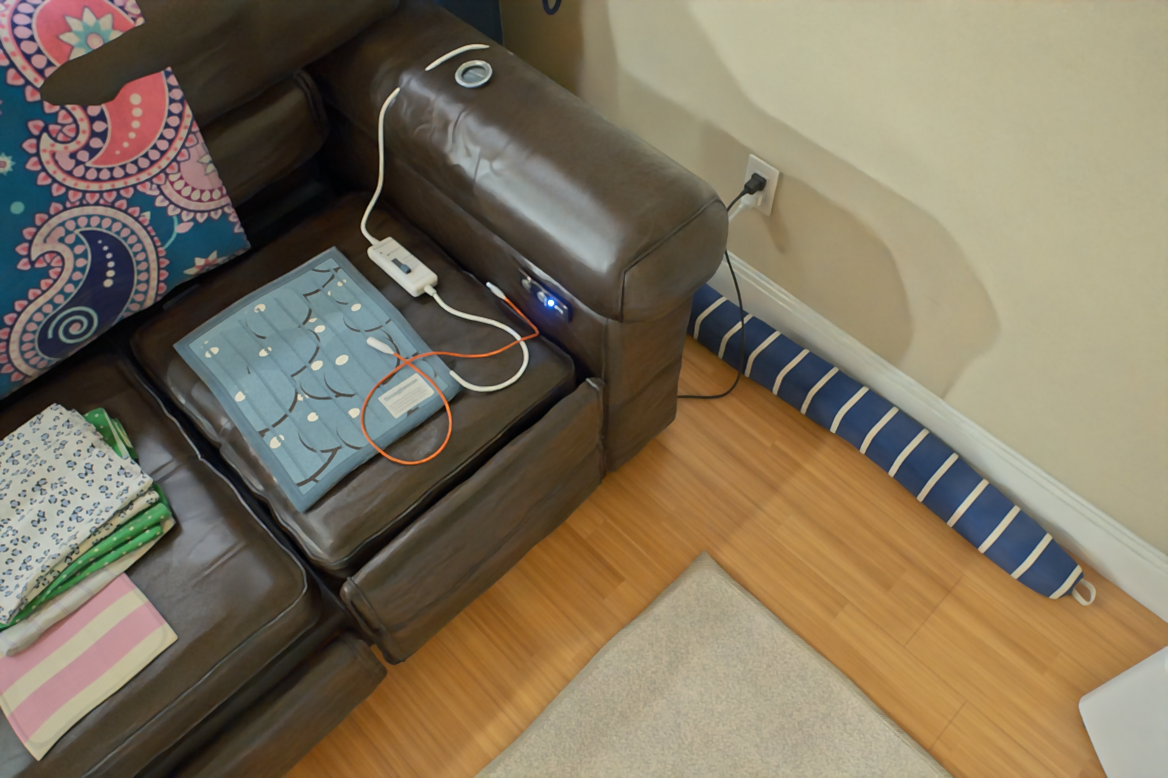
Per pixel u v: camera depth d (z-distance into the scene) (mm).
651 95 1769
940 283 1512
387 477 1284
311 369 1370
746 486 1748
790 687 1530
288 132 1466
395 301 1460
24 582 1153
